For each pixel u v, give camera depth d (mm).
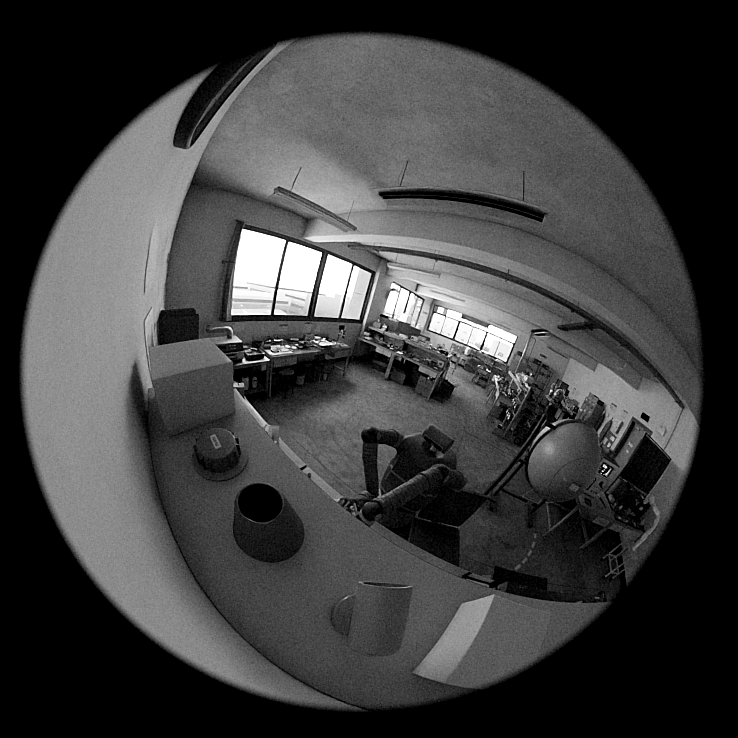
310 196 1822
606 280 679
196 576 75
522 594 319
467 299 6499
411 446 1295
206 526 146
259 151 775
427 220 1709
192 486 187
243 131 451
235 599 75
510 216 724
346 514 247
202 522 148
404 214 1837
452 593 125
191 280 1792
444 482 797
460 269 3483
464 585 135
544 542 1090
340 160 1014
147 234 174
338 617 89
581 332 2470
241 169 1010
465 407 4759
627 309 554
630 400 1537
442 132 466
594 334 2094
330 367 4545
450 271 3951
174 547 86
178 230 1263
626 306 556
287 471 293
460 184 968
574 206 410
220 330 2272
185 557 89
